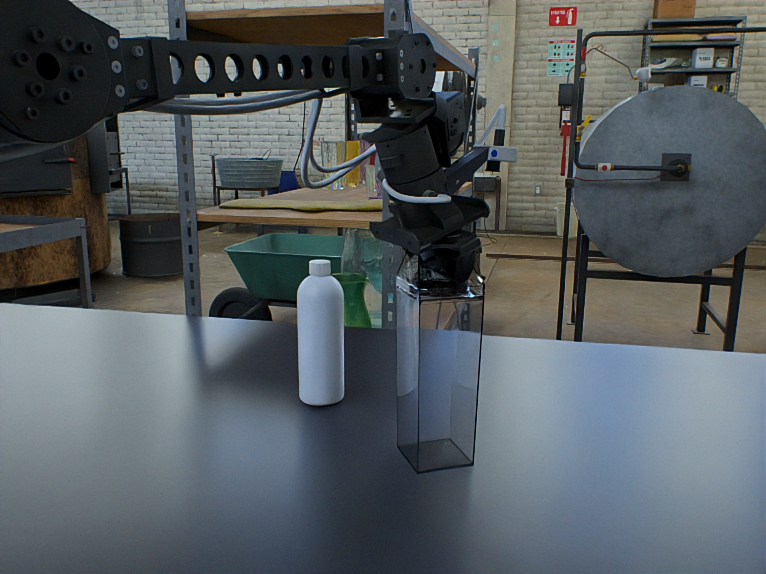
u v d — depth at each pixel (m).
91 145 4.803
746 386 1.019
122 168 5.156
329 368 0.916
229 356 1.137
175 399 0.952
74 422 0.874
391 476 0.743
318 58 0.524
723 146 2.996
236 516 0.663
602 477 0.744
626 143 3.092
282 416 0.898
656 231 3.142
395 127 0.653
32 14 0.303
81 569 0.581
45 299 4.553
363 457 0.786
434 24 7.862
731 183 3.020
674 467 0.768
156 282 5.173
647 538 0.632
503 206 8.058
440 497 0.700
